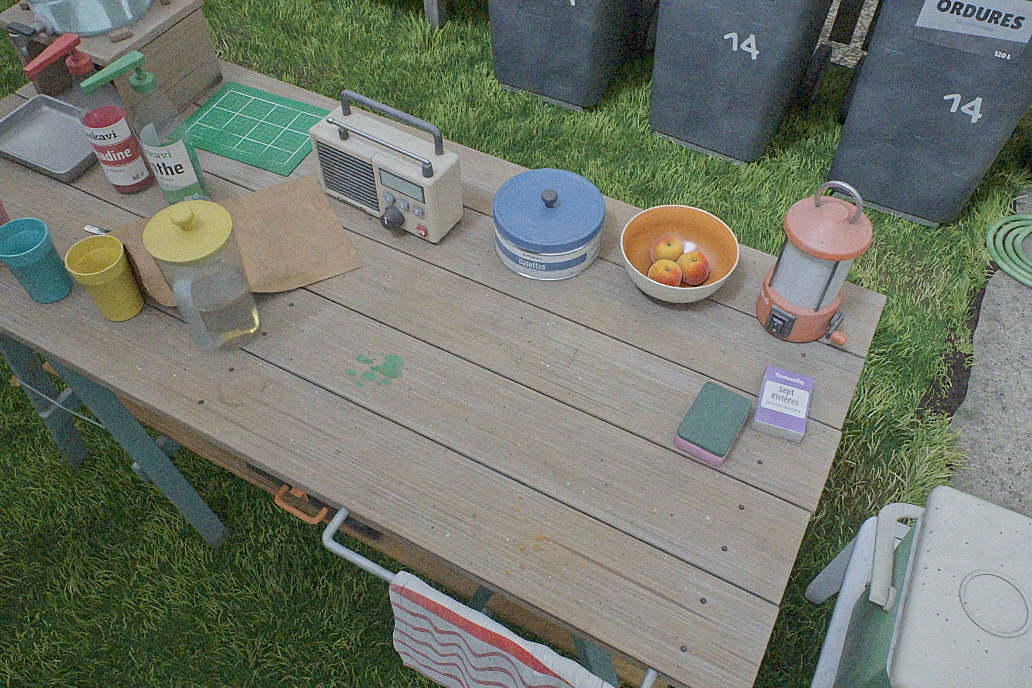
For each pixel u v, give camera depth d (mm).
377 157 1198
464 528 984
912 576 1040
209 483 1887
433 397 1098
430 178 1171
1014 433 1968
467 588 1423
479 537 977
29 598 1723
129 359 1135
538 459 1041
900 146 2242
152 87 1154
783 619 1669
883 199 2389
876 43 2077
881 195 2382
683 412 1084
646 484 1020
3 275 1228
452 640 993
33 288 1165
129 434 1527
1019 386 2050
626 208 1319
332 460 1040
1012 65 1957
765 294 1138
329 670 1637
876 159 2304
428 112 2687
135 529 1818
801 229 1030
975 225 2347
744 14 2180
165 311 1189
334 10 3088
